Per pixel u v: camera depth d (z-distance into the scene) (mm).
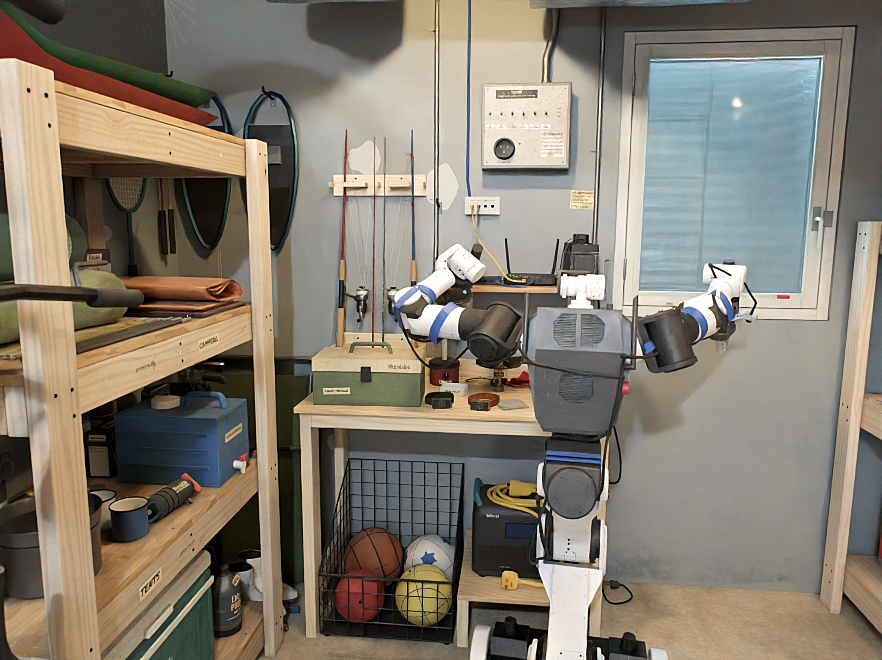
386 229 2635
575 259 2289
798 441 2585
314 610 2347
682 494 2667
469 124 2532
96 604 1331
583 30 2443
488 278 2409
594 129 2491
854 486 2588
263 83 2600
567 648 1760
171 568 1623
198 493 1856
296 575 2666
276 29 2563
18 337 1397
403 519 2816
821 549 2640
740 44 2403
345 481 2737
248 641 2118
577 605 1845
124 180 2357
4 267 1380
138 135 1440
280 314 2737
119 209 2331
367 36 2530
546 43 2463
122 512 1574
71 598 1193
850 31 2358
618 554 2735
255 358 2101
